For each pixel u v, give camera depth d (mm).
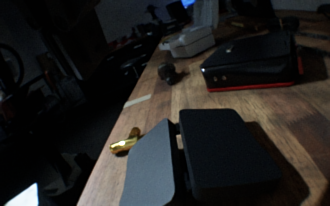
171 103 330
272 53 230
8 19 2878
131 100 426
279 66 222
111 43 3681
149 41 3006
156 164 153
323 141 132
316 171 114
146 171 156
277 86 237
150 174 148
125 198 149
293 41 249
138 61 2461
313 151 130
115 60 3156
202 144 147
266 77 241
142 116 329
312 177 112
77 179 1700
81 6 78
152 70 604
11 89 1458
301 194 106
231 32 679
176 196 112
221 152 137
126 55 3114
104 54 122
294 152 140
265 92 241
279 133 168
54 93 4316
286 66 217
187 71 454
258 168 119
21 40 3493
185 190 119
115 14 3375
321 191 98
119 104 3218
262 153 133
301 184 112
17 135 3682
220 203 132
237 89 276
